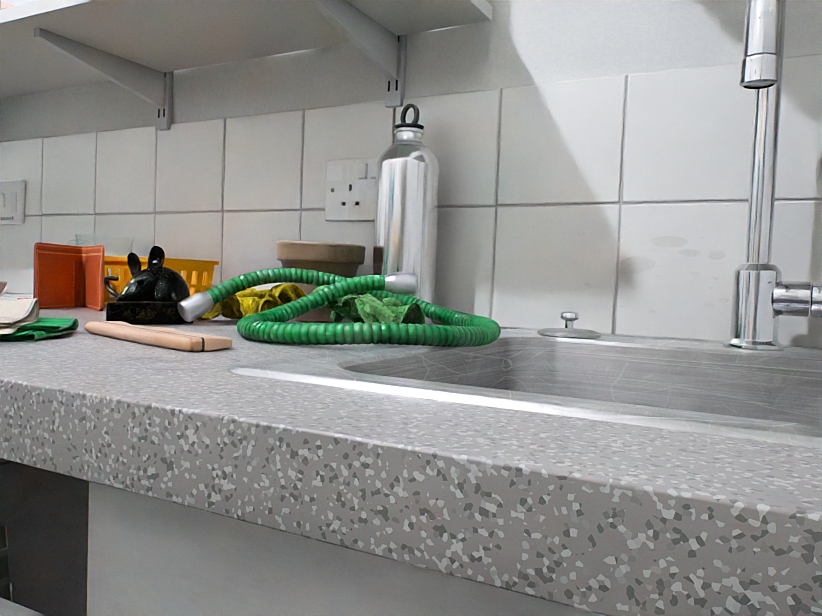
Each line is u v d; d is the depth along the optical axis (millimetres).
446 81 904
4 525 880
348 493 241
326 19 872
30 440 328
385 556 235
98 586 367
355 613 289
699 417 290
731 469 215
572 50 824
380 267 843
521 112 850
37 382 330
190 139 1118
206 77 1106
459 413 291
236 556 320
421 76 921
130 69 1073
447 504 223
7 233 1359
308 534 250
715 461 225
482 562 217
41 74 1169
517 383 707
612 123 797
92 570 369
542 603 250
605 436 257
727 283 743
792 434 257
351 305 733
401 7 825
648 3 781
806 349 680
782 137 715
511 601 256
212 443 272
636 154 785
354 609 289
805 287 639
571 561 204
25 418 330
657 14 777
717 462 224
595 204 810
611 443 245
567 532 204
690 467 216
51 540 928
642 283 785
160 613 345
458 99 890
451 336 564
